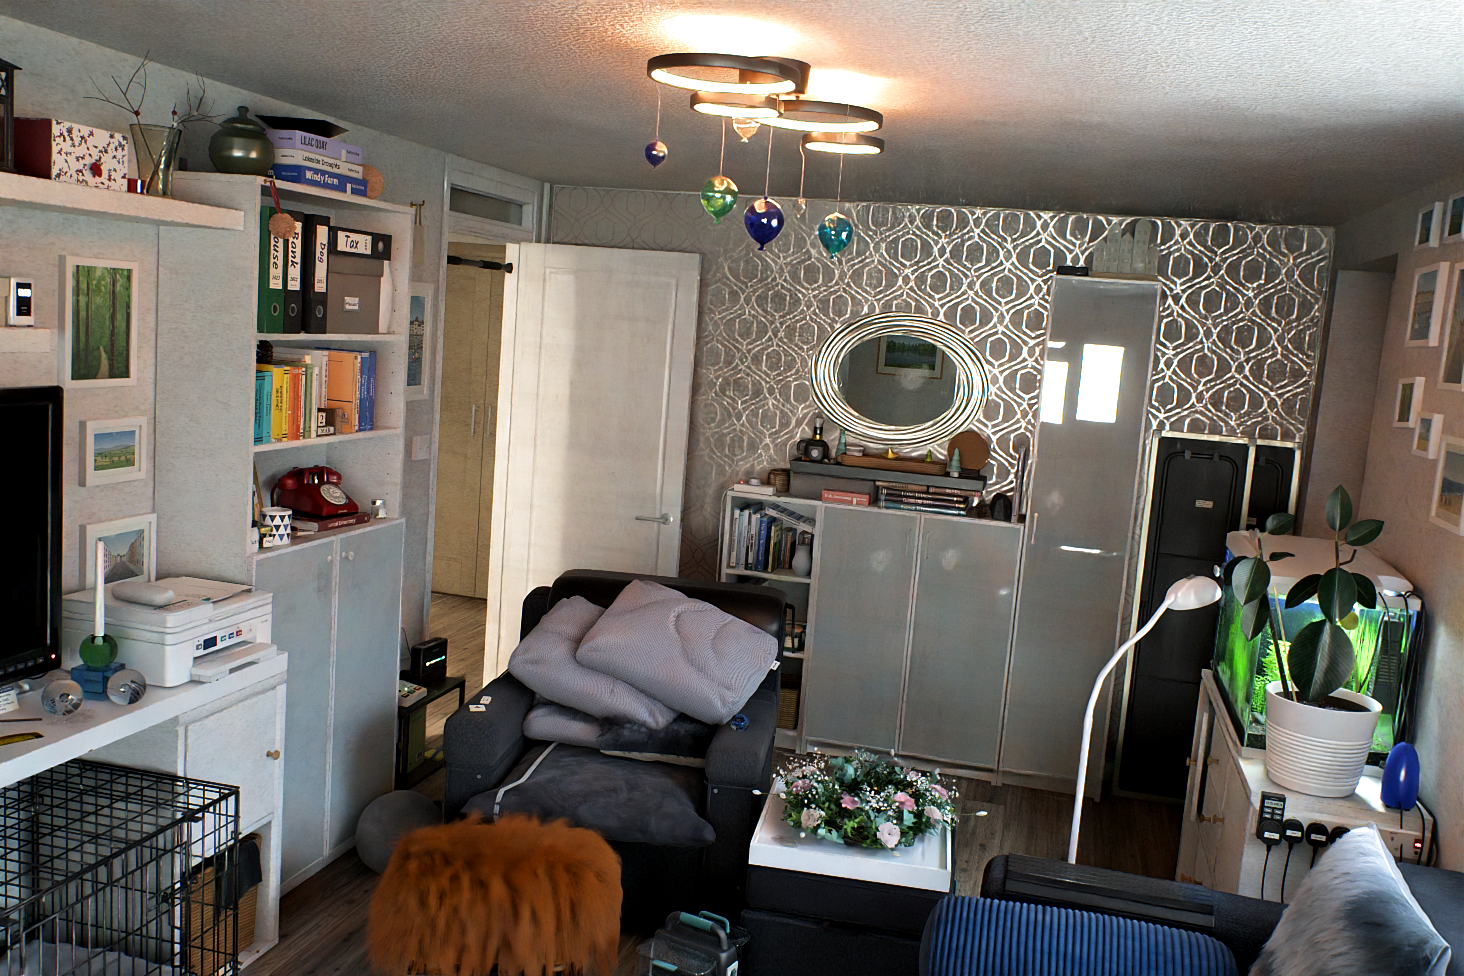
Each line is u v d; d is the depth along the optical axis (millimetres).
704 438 5575
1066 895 2696
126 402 3246
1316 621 2983
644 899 3630
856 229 5309
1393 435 3672
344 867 3950
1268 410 4982
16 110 2818
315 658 3667
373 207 3773
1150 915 2650
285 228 3208
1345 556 3394
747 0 2119
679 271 5305
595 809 3508
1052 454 4913
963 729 5118
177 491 3358
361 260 3716
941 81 2669
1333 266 4825
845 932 3161
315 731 3709
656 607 3905
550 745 3846
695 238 5487
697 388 5559
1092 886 2710
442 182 4703
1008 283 5178
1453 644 2931
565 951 3129
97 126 3051
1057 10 2028
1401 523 3483
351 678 3872
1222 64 2312
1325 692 2976
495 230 5142
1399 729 3128
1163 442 5051
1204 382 5030
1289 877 2979
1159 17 2021
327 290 3514
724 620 3946
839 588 5184
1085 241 5085
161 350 3324
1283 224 4889
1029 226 5133
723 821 3560
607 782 3595
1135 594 5073
